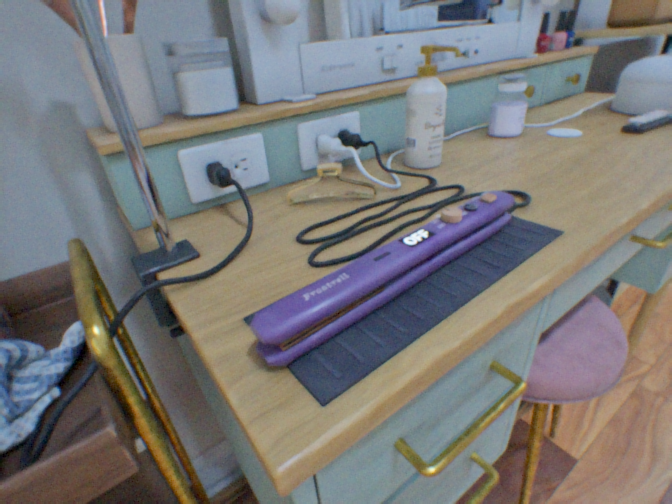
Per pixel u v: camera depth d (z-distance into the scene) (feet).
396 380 0.741
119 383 0.949
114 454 0.860
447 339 0.827
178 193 1.504
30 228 1.646
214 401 1.530
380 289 0.898
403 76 2.139
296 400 0.719
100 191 1.752
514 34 2.579
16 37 1.394
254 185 1.673
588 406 3.351
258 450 0.646
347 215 1.409
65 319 1.461
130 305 0.982
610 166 1.656
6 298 1.454
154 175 1.424
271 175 1.723
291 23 1.647
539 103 2.854
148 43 1.641
